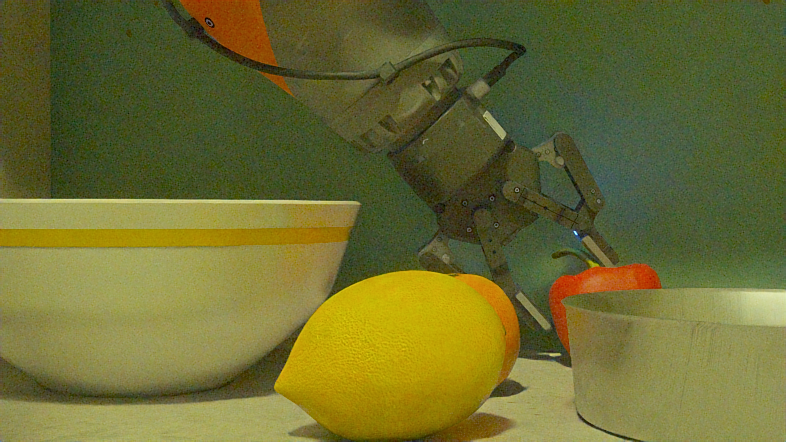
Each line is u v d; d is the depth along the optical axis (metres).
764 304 0.672
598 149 0.838
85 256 0.561
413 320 0.494
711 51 0.813
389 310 0.496
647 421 0.505
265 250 0.596
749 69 0.805
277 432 0.535
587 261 0.770
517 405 0.610
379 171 0.891
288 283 0.618
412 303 0.499
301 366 0.504
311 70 0.699
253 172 0.924
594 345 0.534
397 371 0.487
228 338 0.611
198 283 0.579
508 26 0.858
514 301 0.773
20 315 0.579
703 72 0.815
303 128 0.911
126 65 0.960
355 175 0.897
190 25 0.712
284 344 0.858
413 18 0.704
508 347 0.627
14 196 0.935
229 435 0.528
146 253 0.564
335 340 0.495
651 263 0.827
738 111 0.808
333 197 0.903
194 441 0.515
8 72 0.926
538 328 0.777
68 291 0.568
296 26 0.680
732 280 0.810
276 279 0.609
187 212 0.563
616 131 0.834
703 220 0.816
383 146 0.727
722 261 0.812
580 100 0.842
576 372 0.564
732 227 0.810
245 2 0.681
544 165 0.851
